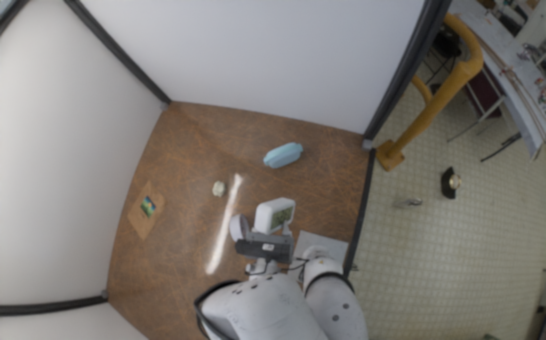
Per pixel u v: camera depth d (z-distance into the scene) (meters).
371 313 1.175
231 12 0.418
